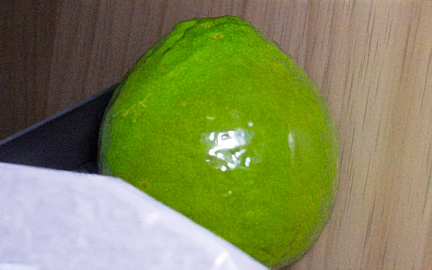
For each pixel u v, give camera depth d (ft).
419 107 0.606
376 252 0.641
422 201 0.604
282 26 0.733
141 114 0.599
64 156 0.771
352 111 0.662
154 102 0.597
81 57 1.056
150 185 0.593
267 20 0.750
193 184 0.582
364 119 0.652
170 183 0.587
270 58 0.617
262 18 0.756
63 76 1.100
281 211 0.593
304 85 0.619
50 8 1.133
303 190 0.600
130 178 0.601
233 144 0.579
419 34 0.607
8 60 1.258
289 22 0.725
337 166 0.632
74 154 0.776
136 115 0.602
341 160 0.672
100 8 1.014
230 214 0.585
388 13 0.631
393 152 0.627
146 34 0.924
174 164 0.584
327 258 0.686
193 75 0.597
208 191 0.582
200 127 0.581
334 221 0.679
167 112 0.590
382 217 0.636
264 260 0.610
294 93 0.606
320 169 0.607
